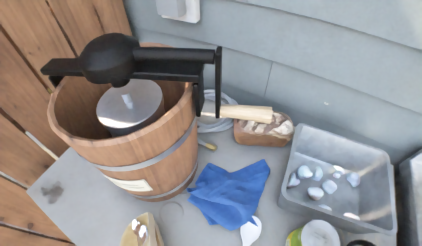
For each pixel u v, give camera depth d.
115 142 0.248
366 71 0.445
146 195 0.429
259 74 0.630
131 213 0.458
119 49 0.262
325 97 0.562
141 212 0.461
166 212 0.463
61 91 0.326
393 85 0.429
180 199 0.485
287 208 0.443
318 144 0.507
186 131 0.339
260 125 0.503
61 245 0.775
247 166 0.540
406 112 0.458
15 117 0.478
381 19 0.354
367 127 0.547
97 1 0.556
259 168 0.536
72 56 0.575
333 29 0.426
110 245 0.408
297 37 0.484
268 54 0.558
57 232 0.736
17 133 0.496
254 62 0.610
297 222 0.440
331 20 0.407
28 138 0.530
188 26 0.623
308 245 0.322
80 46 0.587
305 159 0.548
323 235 0.331
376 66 0.425
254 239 0.412
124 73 0.274
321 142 0.499
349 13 0.379
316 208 0.358
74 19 0.533
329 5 0.390
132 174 0.327
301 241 0.327
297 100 0.620
